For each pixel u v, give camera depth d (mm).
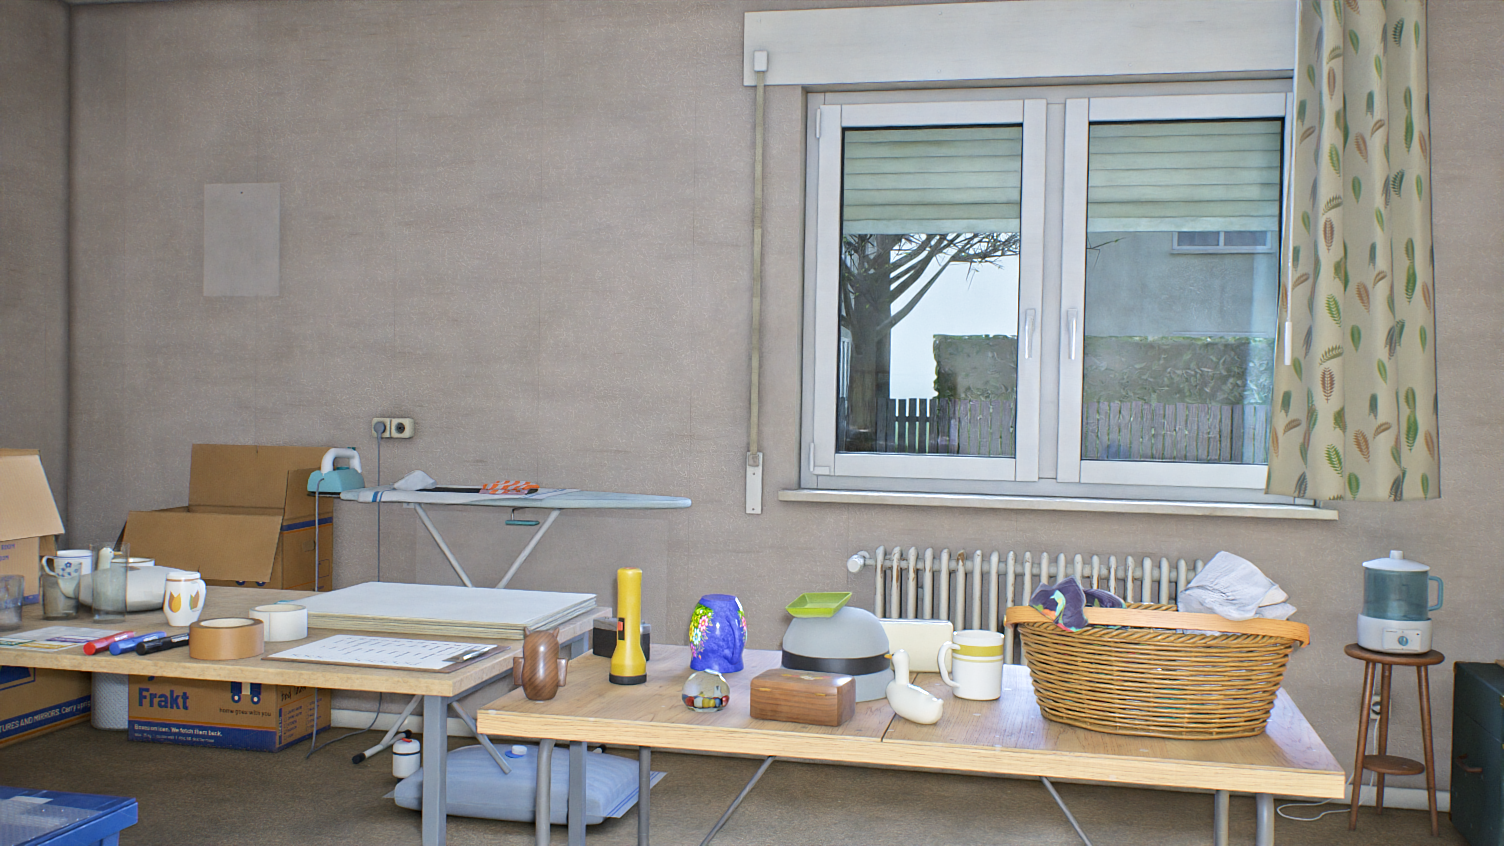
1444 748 4147
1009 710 2140
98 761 4426
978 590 4290
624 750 4676
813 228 4629
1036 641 2063
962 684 2211
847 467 4599
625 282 4670
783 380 4560
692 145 4610
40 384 5007
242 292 4983
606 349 4690
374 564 4893
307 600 2657
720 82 4585
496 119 4758
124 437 5100
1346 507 4192
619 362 4681
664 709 2105
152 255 5059
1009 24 4369
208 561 4531
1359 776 3943
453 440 4818
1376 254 3922
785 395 4560
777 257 4556
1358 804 3947
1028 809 4090
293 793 4118
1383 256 3917
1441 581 3940
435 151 4809
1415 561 3951
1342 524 4196
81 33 5103
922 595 4416
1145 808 4121
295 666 2176
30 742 4642
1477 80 4089
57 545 5111
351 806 4002
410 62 4823
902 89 4555
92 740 4682
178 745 4638
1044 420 4478
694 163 4610
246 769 4365
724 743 2001
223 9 4975
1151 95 4385
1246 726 1988
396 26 4831
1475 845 3742
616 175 4669
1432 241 3984
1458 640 4132
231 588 2988
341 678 2131
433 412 4832
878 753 1953
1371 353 3946
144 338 5073
